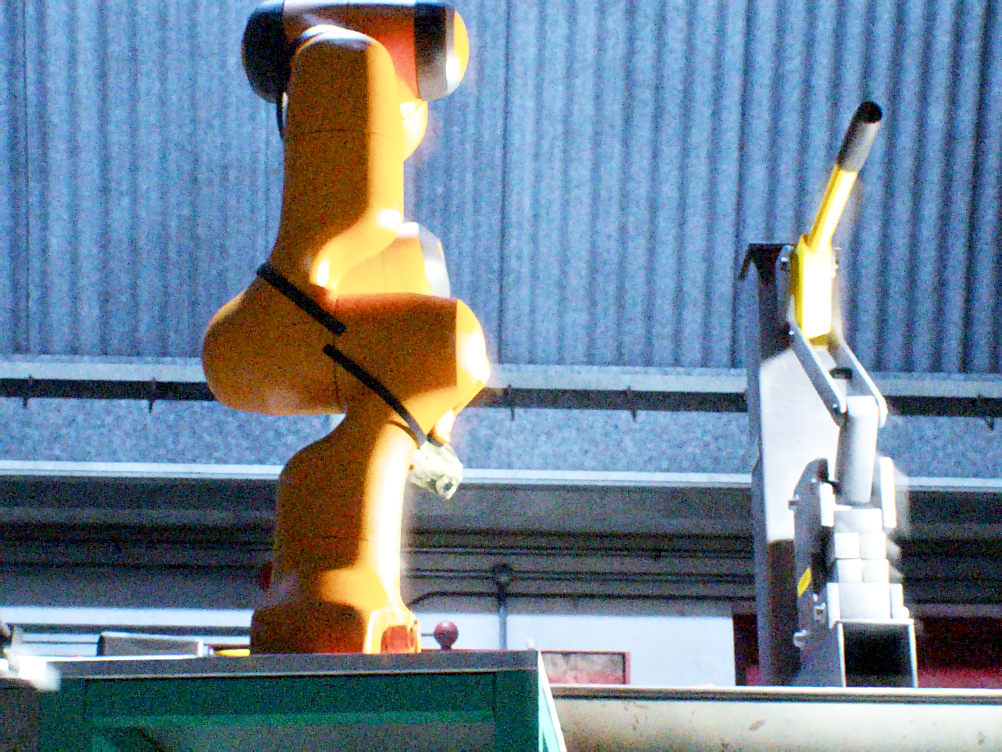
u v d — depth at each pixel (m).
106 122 5.389
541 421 5.516
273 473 5.479
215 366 1.896
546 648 5.846
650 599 5.912
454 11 2.039
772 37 5.394
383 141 1.926
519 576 5.883
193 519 5.832
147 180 5.425
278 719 1.615
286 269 1.896
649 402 5.522
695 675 5.836
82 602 5.838
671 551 5.915
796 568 2.431
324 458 1.837
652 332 5.539
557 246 5.484
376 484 1.840
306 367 1.880
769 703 2.109
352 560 1.801
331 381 1.884
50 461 5.470
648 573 5.904
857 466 2.297
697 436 5.533
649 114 5.431
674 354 5.538
